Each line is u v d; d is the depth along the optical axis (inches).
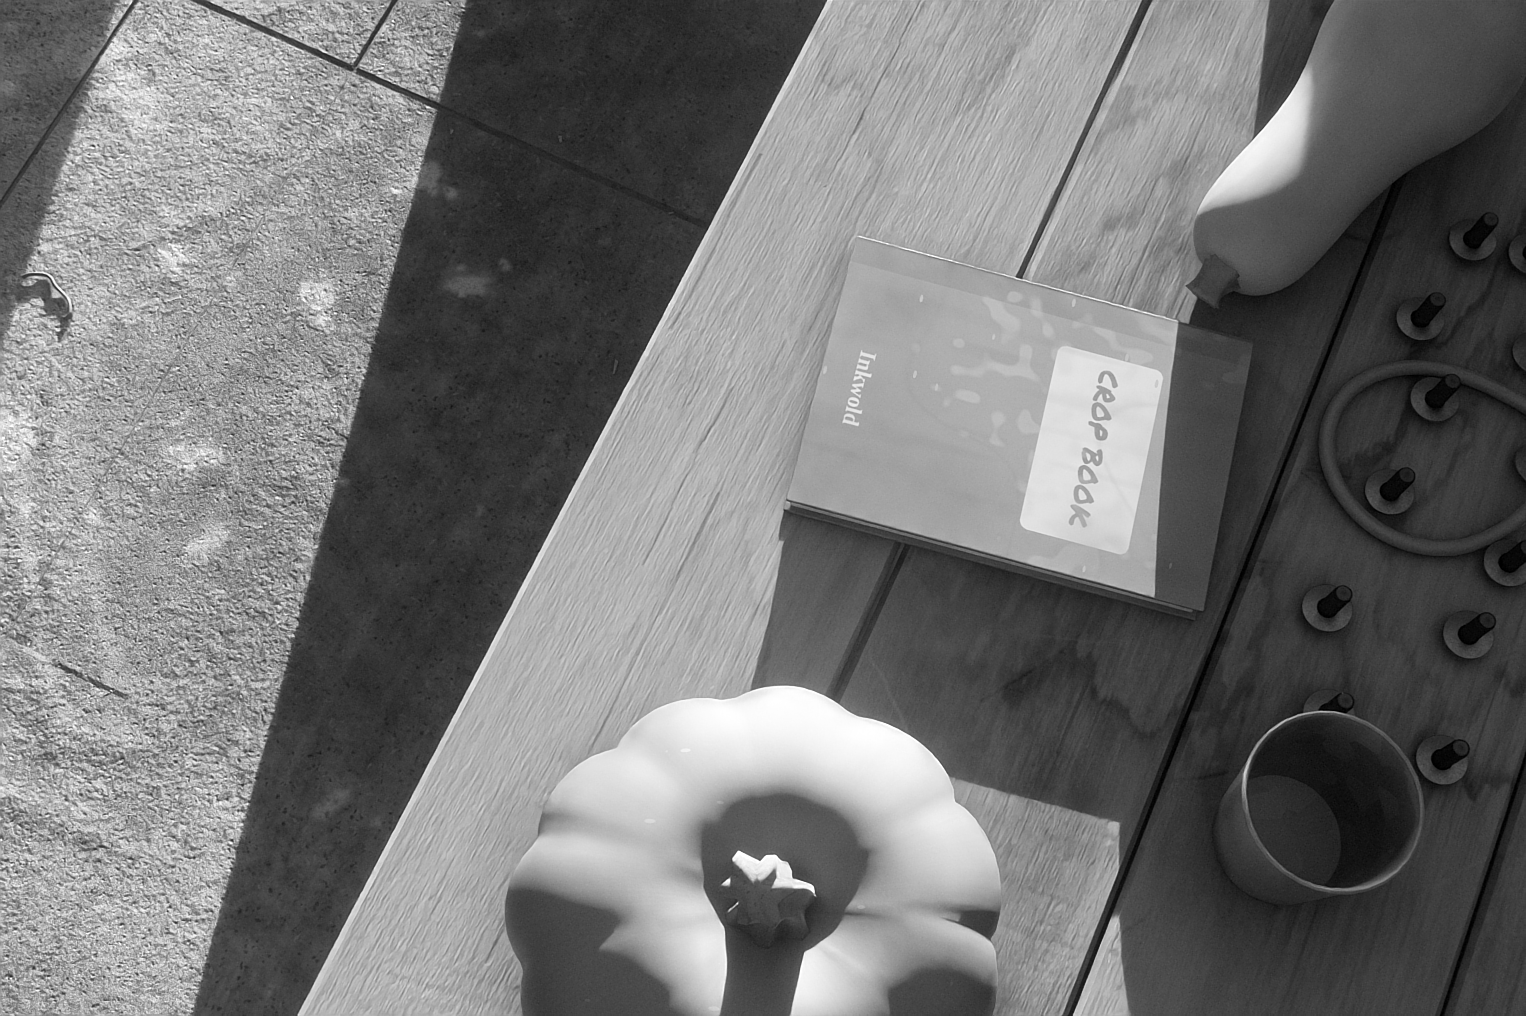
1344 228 43.00
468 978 38.13
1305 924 39.68
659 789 34.27
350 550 72.79
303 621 71.81
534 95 79.33
